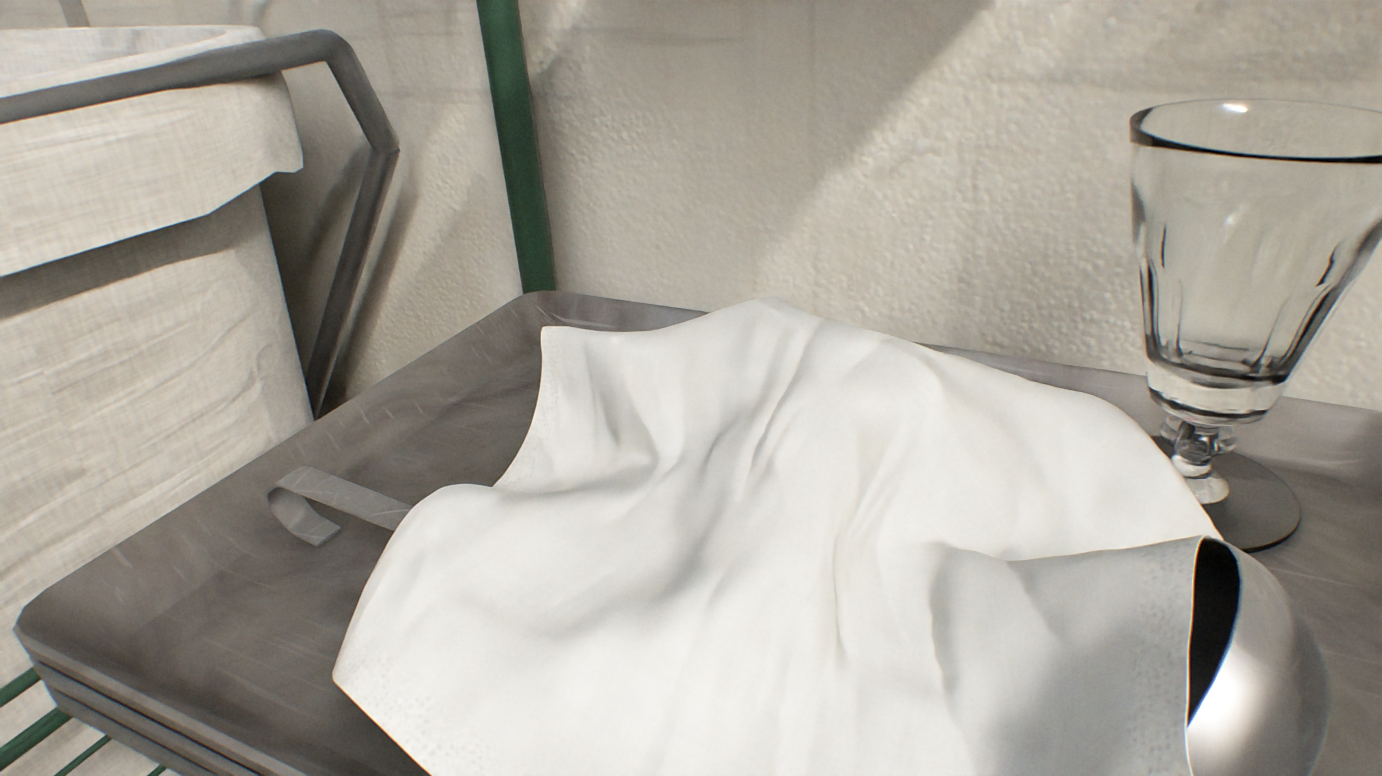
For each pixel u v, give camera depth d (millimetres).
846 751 266
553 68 576
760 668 279
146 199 439
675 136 559
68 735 495
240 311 539
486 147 630
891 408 310
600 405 391
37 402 439
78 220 412
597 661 281
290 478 369
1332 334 443
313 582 359
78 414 458
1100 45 431
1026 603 267
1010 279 505
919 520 328
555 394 415
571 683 281
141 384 485
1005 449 332
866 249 537
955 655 285
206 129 461
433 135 647
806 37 494
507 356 527
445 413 475
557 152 605
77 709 313
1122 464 351
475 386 499
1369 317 432
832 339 342
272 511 380
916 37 468
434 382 483
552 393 417
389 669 283
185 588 359
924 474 322
